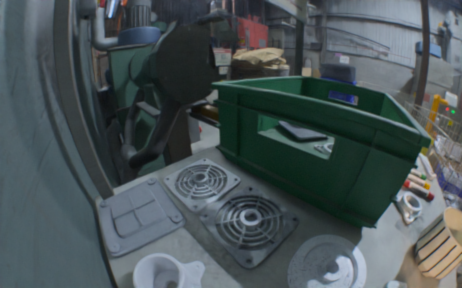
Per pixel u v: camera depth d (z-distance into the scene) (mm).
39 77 106
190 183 272
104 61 3357
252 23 4173
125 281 107
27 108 77
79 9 361
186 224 195
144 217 185
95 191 278
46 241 51
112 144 907
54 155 130
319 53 4630
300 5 411
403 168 107
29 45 68
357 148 146
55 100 167
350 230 164
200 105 626
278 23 5362
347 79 1420
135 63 646
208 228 184
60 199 108
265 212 215
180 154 737
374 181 136
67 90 134
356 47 3708
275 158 240
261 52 2836
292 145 204
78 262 77
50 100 144
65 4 85
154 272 115
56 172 122
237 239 176
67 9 91
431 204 140
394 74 3008
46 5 82
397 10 2123
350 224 173
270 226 185
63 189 126
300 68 539
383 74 3291
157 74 379
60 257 57
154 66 388
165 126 460
